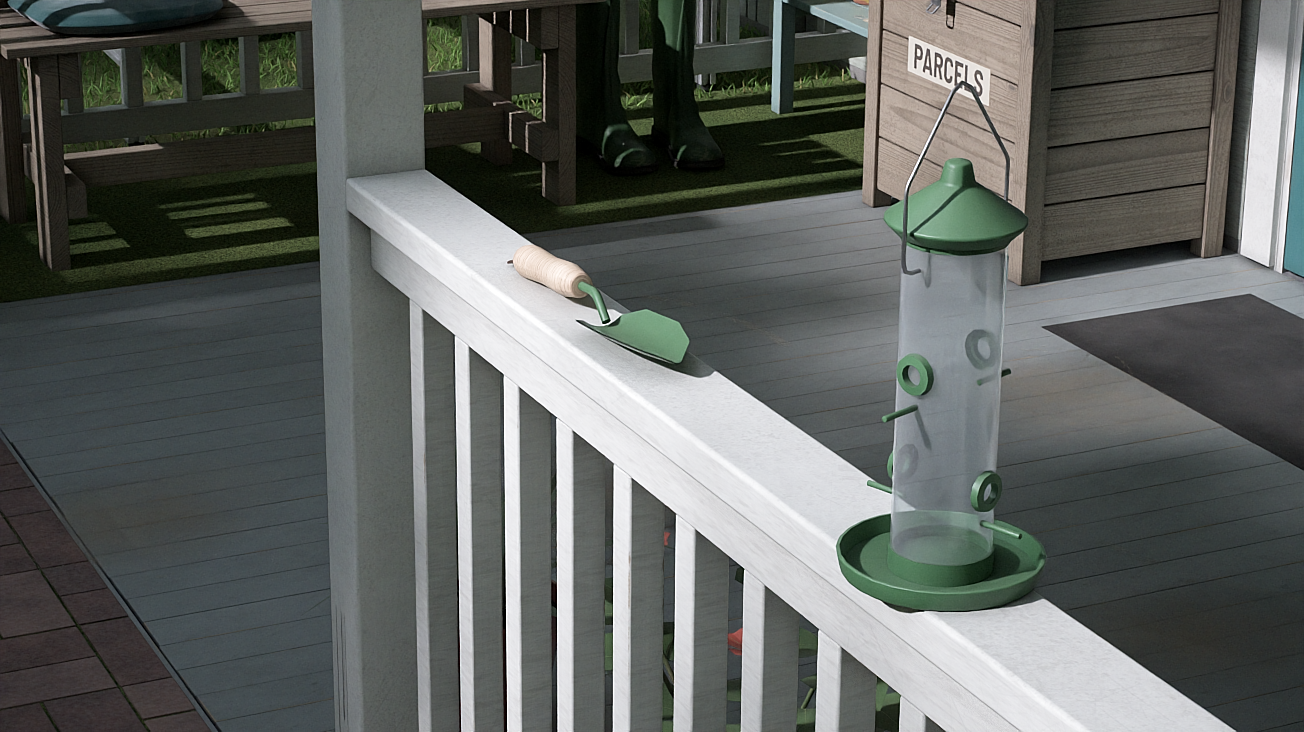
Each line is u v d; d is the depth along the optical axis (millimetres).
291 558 4148
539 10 5666
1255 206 5458
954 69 5472
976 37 5385
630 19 6373
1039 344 5049
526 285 2608
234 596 4022
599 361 2418
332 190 2974
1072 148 5317
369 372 3016
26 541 4193
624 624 2501
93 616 3950
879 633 2070
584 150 6177
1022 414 4723
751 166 6104
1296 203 5374
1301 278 5412
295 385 4825
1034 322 5161
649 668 2517
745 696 2295
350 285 2975
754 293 5305
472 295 2647
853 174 6052
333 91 2926
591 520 2589
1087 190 5362
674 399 2333
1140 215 5434
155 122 5967
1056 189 5330
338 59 2898
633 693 2518
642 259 5493
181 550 4172
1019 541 2043
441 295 2798
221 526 4256
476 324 2722
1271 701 3739
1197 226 5502
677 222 5722
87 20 5274
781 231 5669
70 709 3685
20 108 5835
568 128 5767
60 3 5326
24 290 5284
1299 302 5279
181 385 4821
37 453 4526
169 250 5519
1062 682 1850
